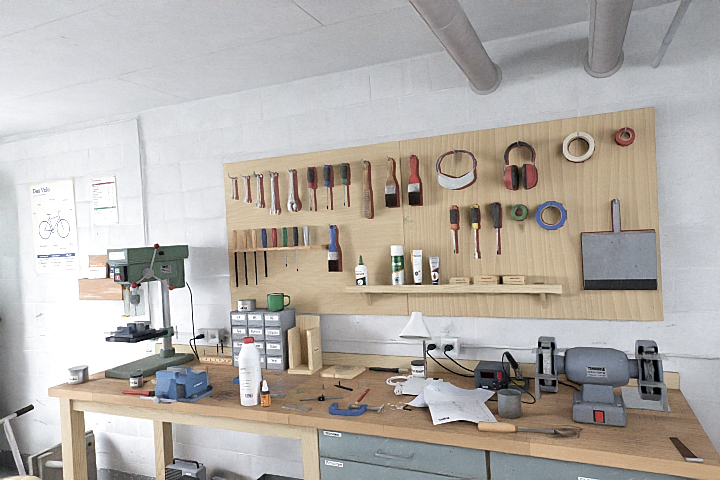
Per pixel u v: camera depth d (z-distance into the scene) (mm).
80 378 2370
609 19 1420
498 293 2110
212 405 1944
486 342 2163
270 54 2128
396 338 2330
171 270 2657
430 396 1852
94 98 2640
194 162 2777
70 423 2318
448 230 2186
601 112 1952
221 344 2598
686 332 1867
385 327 2350
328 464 1771
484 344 2167
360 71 2355
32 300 3373
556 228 1963
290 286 2524
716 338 1830
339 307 2416
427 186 2217
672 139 1863
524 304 2069
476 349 2184
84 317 3177
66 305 3242
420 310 2251
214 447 2789
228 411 1911
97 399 2198
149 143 2906
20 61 2080
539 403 1777
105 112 2926
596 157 1942
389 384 2077
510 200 2076
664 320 1894
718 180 1811
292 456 2588
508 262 2089
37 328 3361
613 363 1556
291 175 2457
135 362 2576
